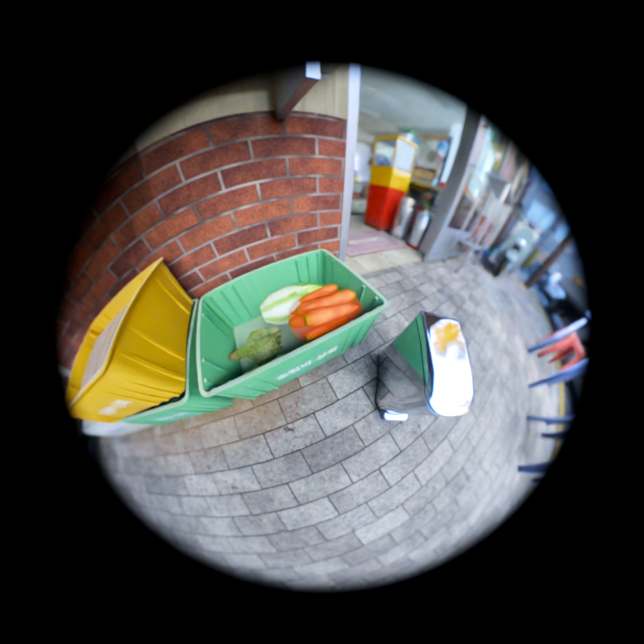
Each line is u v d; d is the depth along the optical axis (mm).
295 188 301
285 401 430
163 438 265
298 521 180
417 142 1072
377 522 164
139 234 138
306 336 354
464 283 854
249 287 486
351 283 465
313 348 322
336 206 405
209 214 243
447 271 933
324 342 328
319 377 479
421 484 227
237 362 473
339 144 205
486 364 450
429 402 176
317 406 423
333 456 327
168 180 102
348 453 331
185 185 142
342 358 519
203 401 266
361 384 462
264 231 379
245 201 271
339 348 452
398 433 354
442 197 589
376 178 911
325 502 230
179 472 203
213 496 187
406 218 1011
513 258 664
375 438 353
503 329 573
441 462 259
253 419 387
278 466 302
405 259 968
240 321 582
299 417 401
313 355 366
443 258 1091
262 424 380
